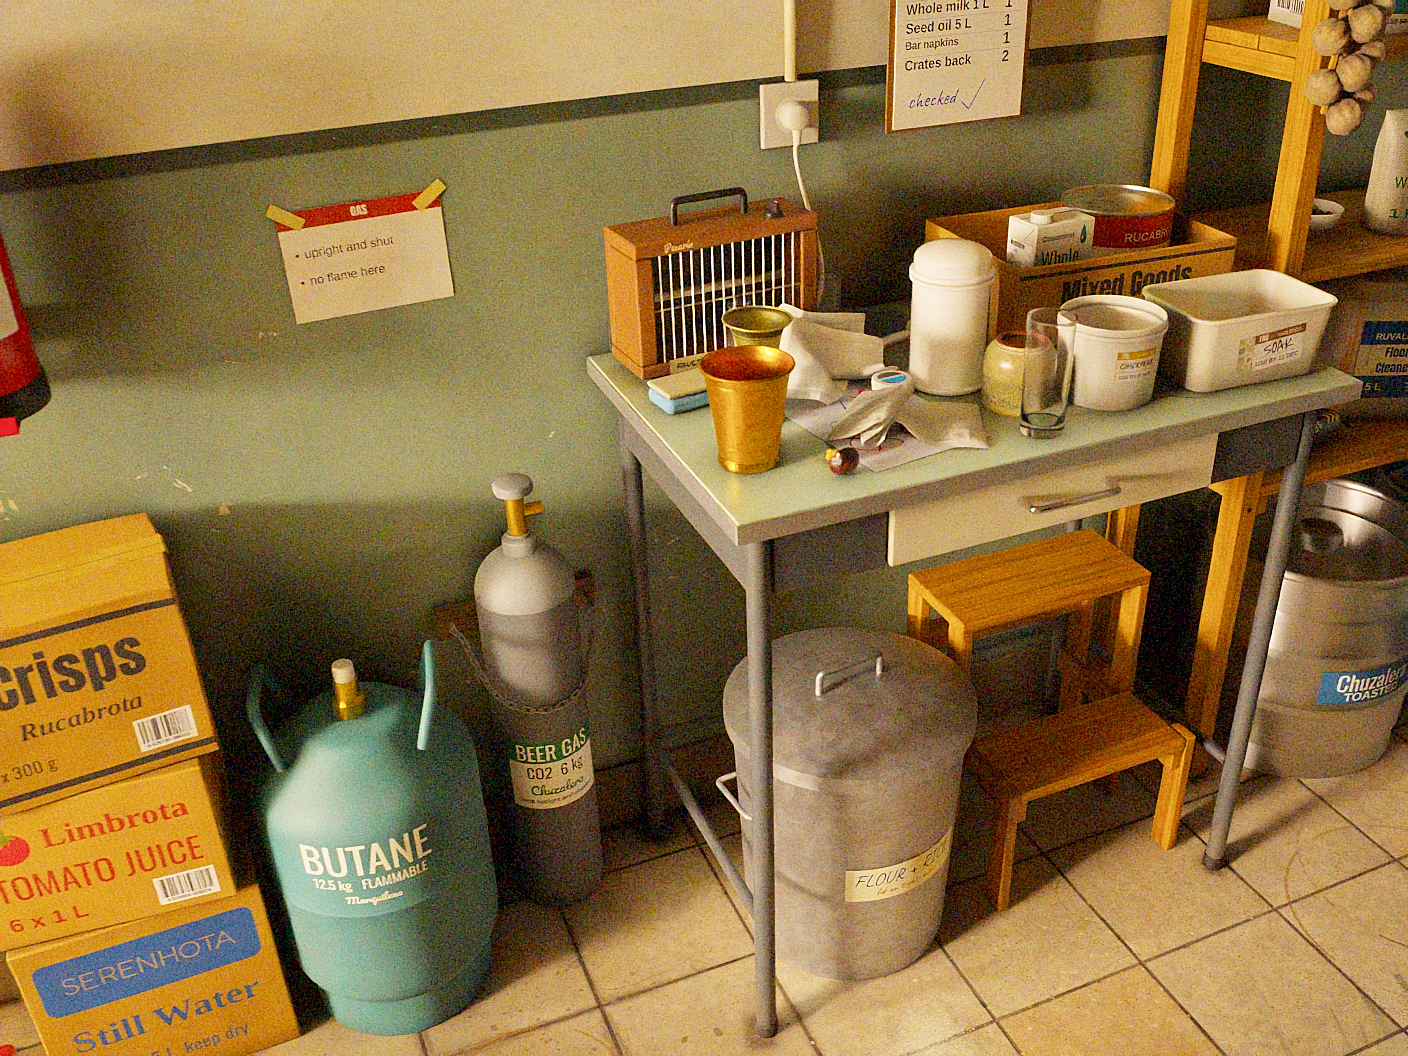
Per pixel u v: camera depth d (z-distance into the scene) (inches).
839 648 74.07
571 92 64.06
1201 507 88.97
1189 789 87.02
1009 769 75.86
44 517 63.34
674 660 82.26
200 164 59.02
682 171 68.06
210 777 63.88
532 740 73.10
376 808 63.81
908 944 73.63
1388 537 87.84
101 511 64.30
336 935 66.71
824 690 70.23
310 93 59.50
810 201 71.66
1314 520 86.96
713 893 80.39
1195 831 83.49
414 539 71.60
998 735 78.62
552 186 65.78
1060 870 80.98
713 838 72.93
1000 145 74.66
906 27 67.36
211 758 65.52
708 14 64.91
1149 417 61.08
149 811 61.36
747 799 71.54
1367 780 87.03
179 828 62.33
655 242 62.80
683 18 64.52
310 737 65.21
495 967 75.77
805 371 63.42
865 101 70.24
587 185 66.45
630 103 65.40
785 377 55.44
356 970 67.82
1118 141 77.64
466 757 68.01
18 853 60.02
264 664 71.47
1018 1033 70.38
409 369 67.19
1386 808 84.56
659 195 68.17
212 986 67.52
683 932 77.68
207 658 70.01
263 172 60.22
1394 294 81.51
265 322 63.32
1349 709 84.10
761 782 62.06
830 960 73.18
